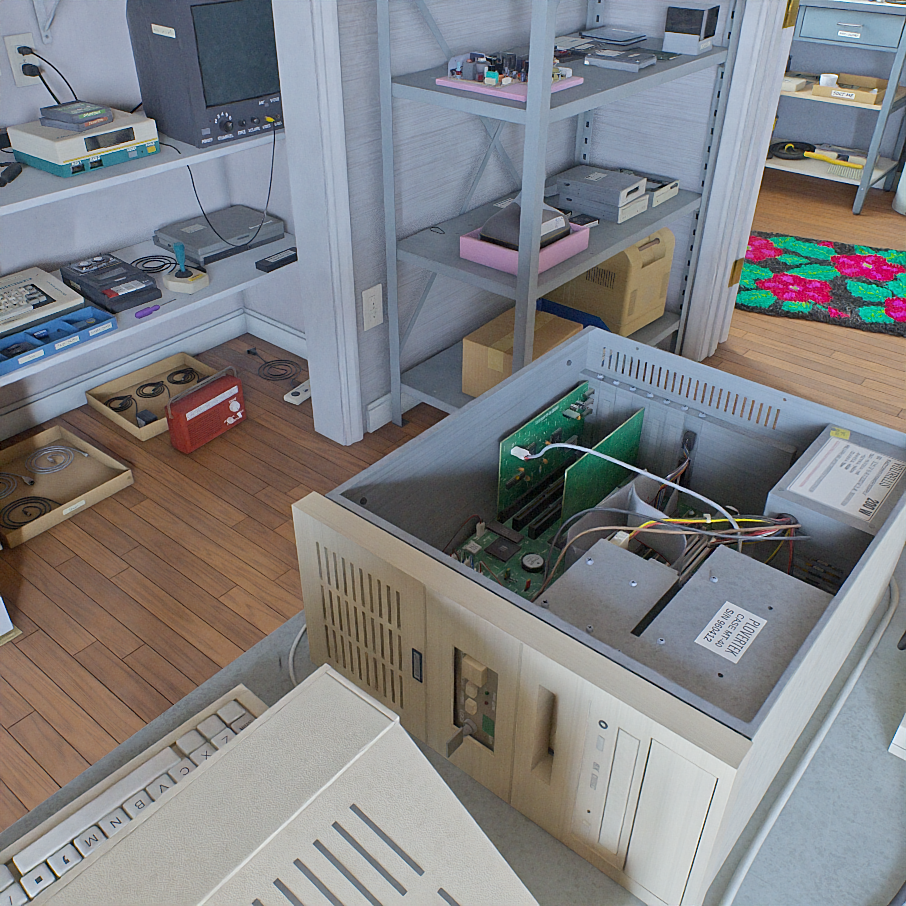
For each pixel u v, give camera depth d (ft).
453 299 8.625
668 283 9.351
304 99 6.464
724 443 2.910
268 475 7.749
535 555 2.862
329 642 2.455
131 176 6.578
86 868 1.190
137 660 5.994
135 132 6.685
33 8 7.037
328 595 2.336
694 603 2.031
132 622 6.283
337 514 2.218
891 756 2.336
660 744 1.724
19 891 1.932
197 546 6.963
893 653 2.633
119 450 8.048
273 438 8.231
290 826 1.248
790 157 13.907
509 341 7.624
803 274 11.343
